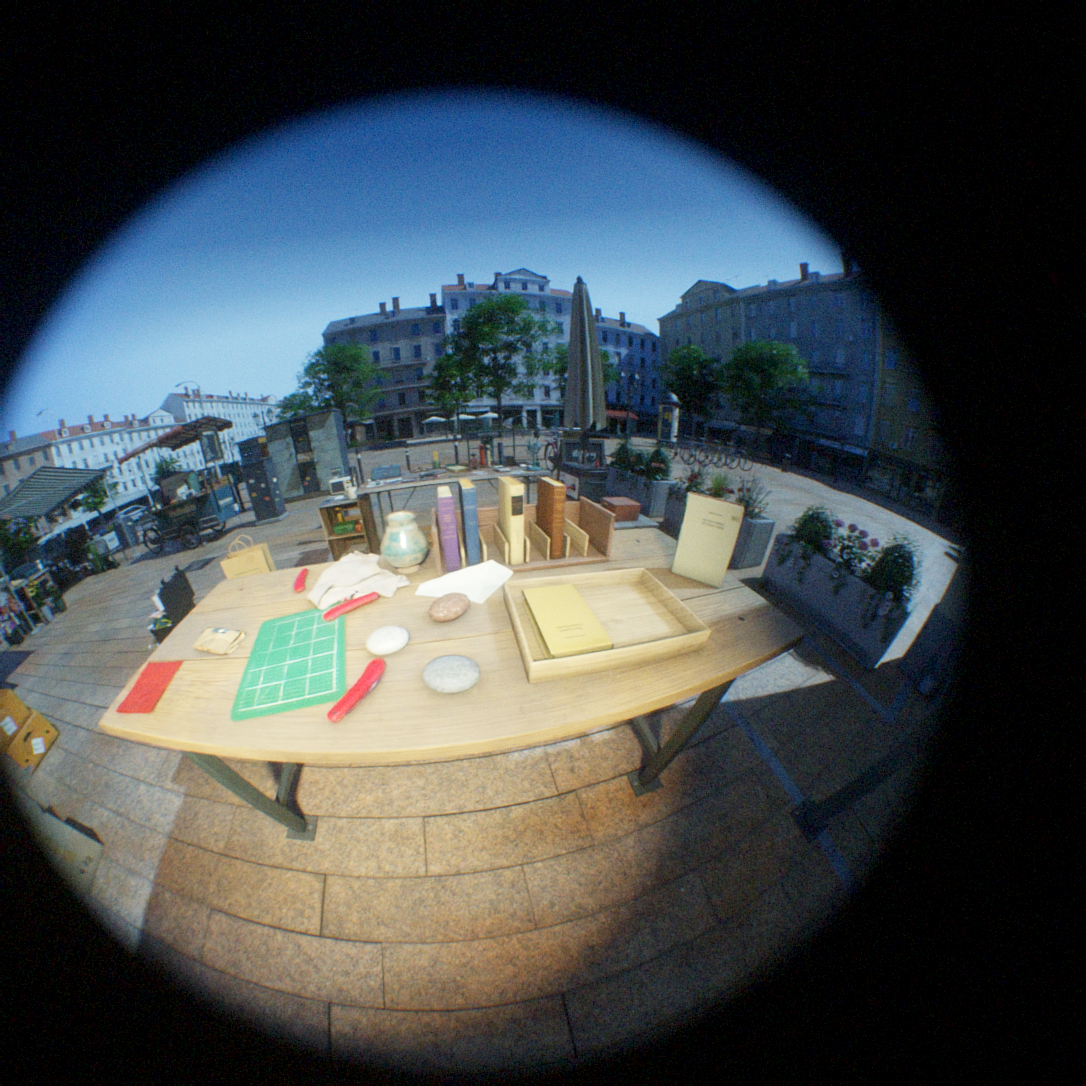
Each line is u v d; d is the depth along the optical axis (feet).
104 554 12.247
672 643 1.343
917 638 1.839
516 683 1.400
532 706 1.270
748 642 1.371
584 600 1.928
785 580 5.034
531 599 1.810
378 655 1.641
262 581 2.630
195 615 2.137
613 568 2.321
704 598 1.825
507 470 7.067
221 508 13.058
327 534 8.084
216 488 12.551
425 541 2.415
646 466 11.002
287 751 1.084
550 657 1.466
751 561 6.622
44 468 5.983
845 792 1.116
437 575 2.433
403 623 1.895
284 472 18.354
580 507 2.751
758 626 1.468
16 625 5.250
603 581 2.026
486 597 2.087
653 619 1.673
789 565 4.791
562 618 1.619
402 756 1.146
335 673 1.507
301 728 1.196
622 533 2.982
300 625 1.917
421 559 2.452
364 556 2.813
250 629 1.917
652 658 1.386
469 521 2.177
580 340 5.889
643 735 2.768
